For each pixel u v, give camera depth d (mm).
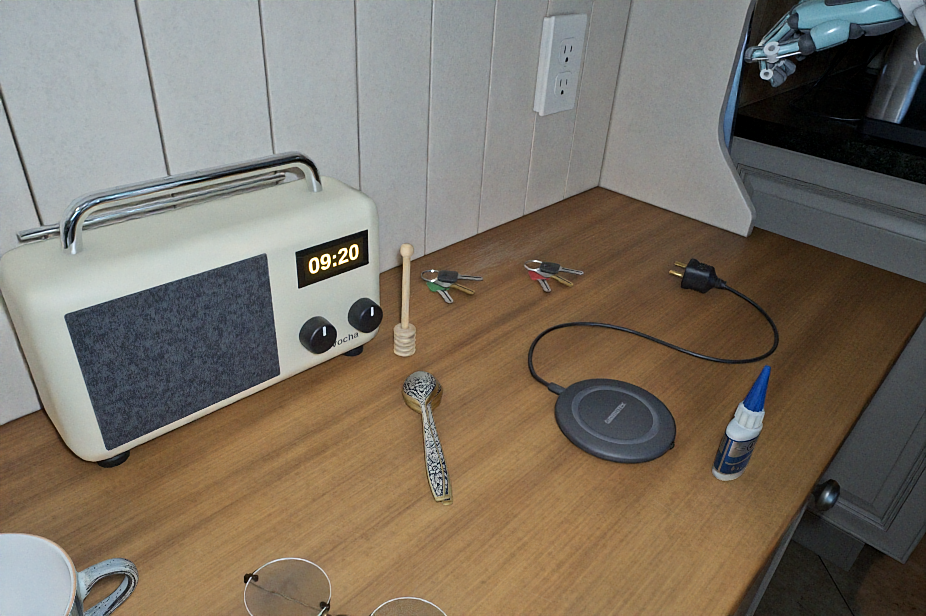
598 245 816
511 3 696
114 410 419
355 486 452
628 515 444
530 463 481
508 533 425
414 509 438
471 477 466
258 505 433
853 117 1284
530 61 759
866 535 1379
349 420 510
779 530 442
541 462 483
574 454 492
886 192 1134
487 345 611
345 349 555
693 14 813
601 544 422
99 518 416
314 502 438
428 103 667
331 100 578
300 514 428
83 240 415
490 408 533
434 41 638
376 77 604
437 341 612
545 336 630
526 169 841
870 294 746
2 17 385
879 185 1138
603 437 493
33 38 400
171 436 483
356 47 577
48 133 427
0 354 460
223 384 472
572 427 501
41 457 458
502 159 795
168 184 422
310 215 478
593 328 648
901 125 1103
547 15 749
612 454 481
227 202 480
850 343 652
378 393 541
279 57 525
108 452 433
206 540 407
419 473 466
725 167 851
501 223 848
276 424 501
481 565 403
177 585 379
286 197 495
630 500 456
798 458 503
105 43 430
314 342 500
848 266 807
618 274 752
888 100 1105
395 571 396
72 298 375
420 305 666
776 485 477
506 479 466
